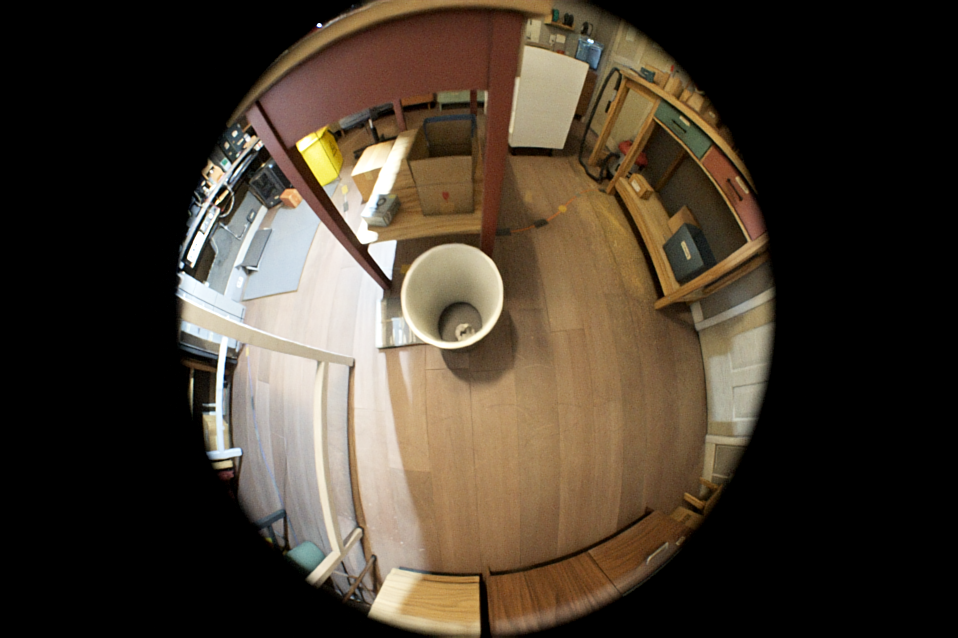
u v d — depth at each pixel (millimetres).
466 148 609
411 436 643
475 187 676
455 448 634
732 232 395
